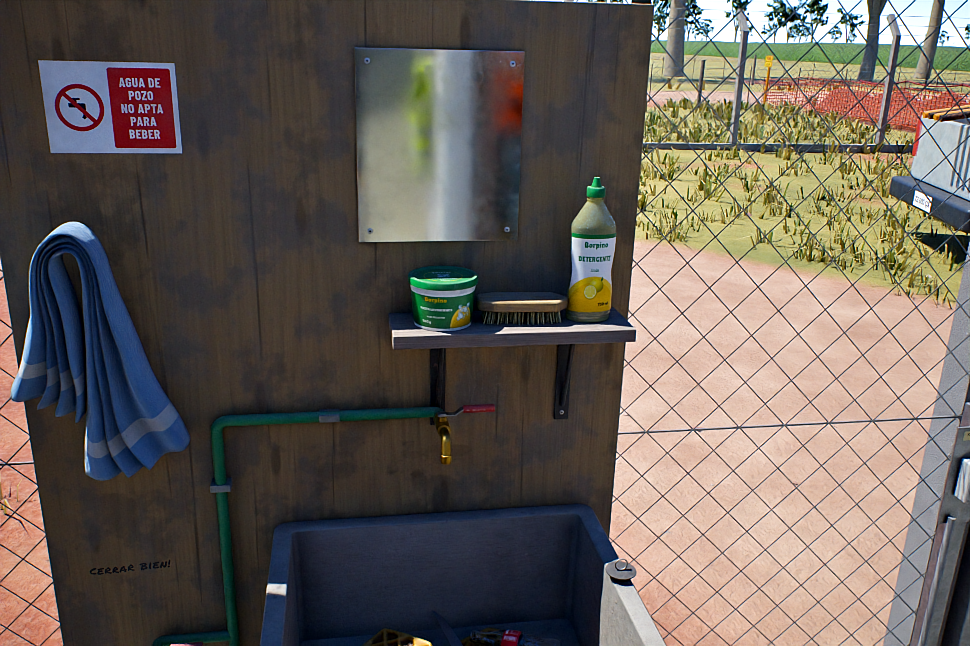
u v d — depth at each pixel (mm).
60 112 1333
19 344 1440
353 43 1370
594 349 1615
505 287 1546
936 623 2045
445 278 1438
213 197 1413
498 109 1436
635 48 1444
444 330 1432
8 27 1284
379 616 1679
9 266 1396
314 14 1347
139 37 1317
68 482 1533
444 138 1437
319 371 1541
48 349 1378
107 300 1357
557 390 1626
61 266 1363
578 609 1683
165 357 1487
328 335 1522
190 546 1613
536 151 1474
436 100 1415
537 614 1739
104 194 1384
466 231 1495
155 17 1312
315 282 1487
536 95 1443
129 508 1568
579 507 1696
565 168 1492
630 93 1468
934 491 2040
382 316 1526
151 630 1658
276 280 1475
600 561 1536
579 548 1670
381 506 1651
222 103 1368
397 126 1418
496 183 1476
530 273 1545
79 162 1362
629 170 1512
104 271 1355
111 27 1307
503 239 1511
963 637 2115
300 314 1501
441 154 1445
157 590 1632
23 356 1389
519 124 1450
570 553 1705
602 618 1528
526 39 1411
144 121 1357
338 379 1552
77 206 1383
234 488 1589
